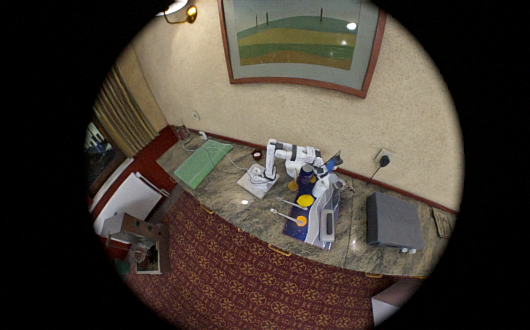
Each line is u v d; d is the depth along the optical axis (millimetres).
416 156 297
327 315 487
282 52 293
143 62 473
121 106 464
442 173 231
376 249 303
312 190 513
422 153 270
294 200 497
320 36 209
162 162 700
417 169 324
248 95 495
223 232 1125
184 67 458
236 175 602
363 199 471
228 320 471
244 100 525
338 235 376
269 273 844
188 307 480
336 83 305
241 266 885
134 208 825
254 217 449
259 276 822
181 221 1162
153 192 1103
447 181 220
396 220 301
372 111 312
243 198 510
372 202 402
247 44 298
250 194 524
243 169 630
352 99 323
